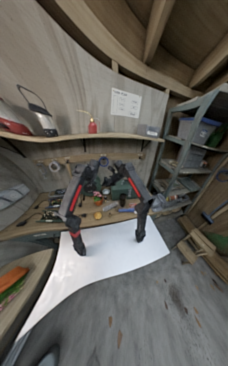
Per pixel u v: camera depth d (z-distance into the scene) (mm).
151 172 1406
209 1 508
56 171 792
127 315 753
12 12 420
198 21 537
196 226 1604
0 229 575
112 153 935
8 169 637
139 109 713
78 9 437
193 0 498
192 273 1030
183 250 1109
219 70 737
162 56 595
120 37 514
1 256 585
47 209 771
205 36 578
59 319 740
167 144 1144
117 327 721
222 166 1036
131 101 649
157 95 659
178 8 503
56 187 989
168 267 1089
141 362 680
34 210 727
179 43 578
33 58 453
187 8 507
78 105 566
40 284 802
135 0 489
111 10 485
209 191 1313
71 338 701
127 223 785
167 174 1544
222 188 1100
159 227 1699
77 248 441
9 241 606
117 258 541
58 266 435
